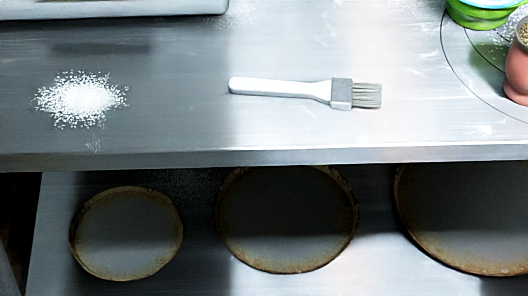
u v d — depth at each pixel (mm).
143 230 1877
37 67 1364
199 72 1361
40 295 1784
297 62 1376
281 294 1790
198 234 1876
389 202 1931
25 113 1307
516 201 1933
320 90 1323
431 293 1795
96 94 1331
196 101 1325
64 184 1952
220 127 1295
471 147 1287
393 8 1453
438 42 1406
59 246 1855
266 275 1817
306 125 1298
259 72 1362
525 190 1951
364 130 1294
